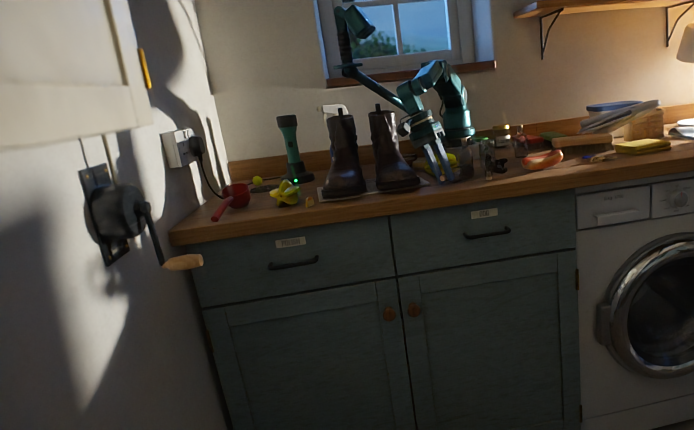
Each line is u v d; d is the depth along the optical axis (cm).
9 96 39.6
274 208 117.2
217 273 114.1
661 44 177.4
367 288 120.6
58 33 48.4
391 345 125.6
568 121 177.6
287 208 115.6
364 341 124.9
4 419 56.7
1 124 38.3
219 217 110.6
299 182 146.9
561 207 122.8
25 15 44.5
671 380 145.8
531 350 133.0
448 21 191.2
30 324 60.9
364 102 167.2
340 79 161.8
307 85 163.1
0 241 58.4
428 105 170.6
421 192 116.3
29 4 45.4
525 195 120.6
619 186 126.8
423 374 129.1
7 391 57.1
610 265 132.5
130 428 79.8
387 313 119.2
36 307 62.3
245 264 114.6
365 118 168.5
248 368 122.1
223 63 157.6
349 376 126.8
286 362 123.2
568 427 140.6
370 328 124.2
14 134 39.3
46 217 66.6
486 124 175.4
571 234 125.1
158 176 107.6
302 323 121.1
